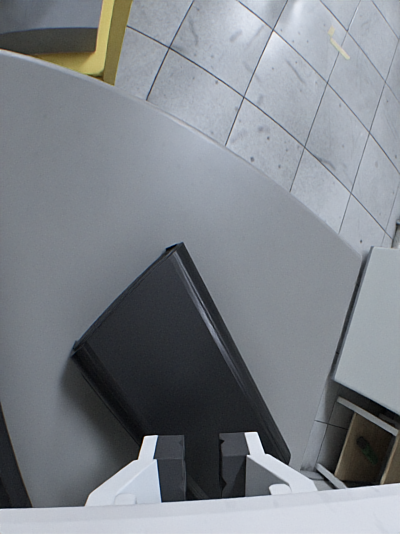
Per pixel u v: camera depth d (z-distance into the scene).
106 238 0.098
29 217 0.074
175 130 0.094
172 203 0.108
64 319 0.099
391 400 1.150
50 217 0.080
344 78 0.868
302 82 0.800
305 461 1.571
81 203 0.086
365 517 0.063
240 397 0.132
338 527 0.060
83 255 0.095
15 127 0.055
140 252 0.109
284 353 0.176
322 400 1.488
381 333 1.196
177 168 0.103
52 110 0.061
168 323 0.101
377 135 1.073
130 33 0.444
